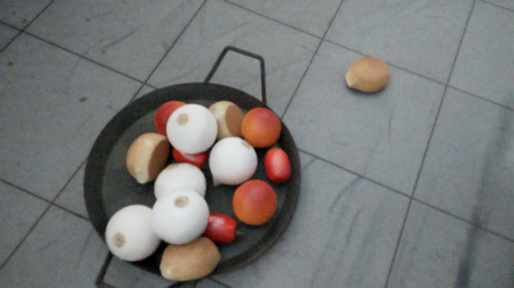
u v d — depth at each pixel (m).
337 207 0.812
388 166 0.861
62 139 0.842
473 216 0.823
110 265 0.737
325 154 0.865
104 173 0.813
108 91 0.901
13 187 0.791
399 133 0.900
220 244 0.764
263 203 0.726
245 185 0.746
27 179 0.800
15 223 0.761
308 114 0.908
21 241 0.747
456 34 1.043
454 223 0.814
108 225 0.694
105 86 0.907
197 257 0.675
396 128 0.905
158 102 0.884
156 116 0.812
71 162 0.821
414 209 0.821
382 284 0.751
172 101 0.824
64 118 0.865
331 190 0.828
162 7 1.022
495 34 1.050
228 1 1.047
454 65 0.997
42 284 0.717
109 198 0.791
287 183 0.826
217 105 0.801
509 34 1.052
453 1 1.095
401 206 0.822
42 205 0.779
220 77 0.938
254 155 0.780
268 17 1.031
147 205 0.789
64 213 0.774
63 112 0.871
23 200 0.781
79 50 0.946
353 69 0.918
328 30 1.024
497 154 0.891
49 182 0.800
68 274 0.727
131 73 0.927
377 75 0.905
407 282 0.756
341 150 0.872
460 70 0.991
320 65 0.973
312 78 0.954
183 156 0.793
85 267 0.733
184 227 0.648
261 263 0.754
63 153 0.829
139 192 0.800
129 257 0.683
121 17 0.999
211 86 0.893
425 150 0.885
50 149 0.831
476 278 0.768
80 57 0.937
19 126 0.850
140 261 0.726
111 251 0.694
